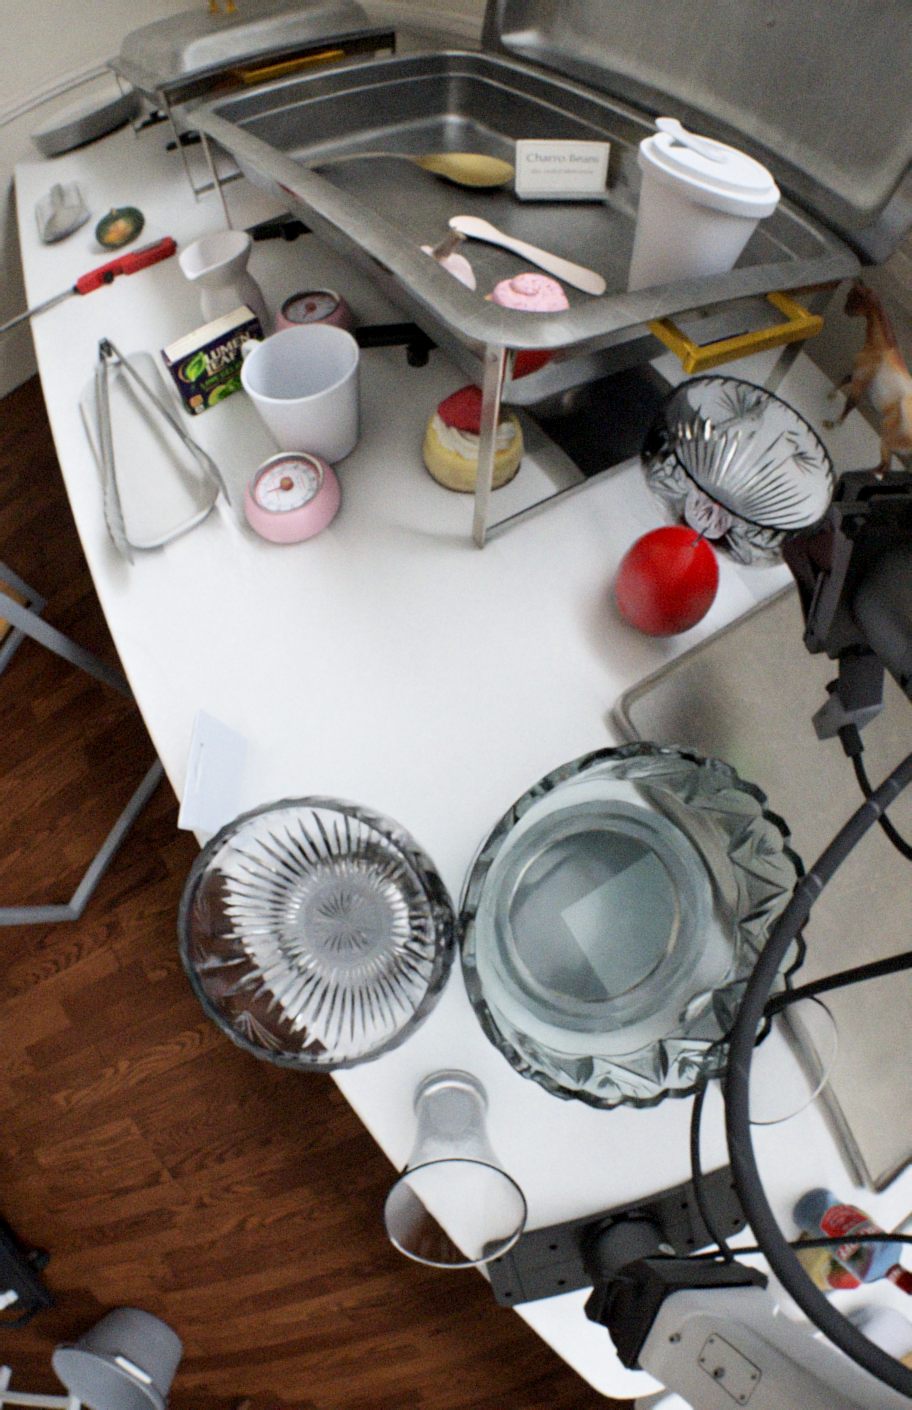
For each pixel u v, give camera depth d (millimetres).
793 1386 94
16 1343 739
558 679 419
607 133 360
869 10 115
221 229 560
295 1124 989
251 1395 774
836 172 276
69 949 1062
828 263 272
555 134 401
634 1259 263
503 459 421
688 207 254
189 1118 985
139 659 423
